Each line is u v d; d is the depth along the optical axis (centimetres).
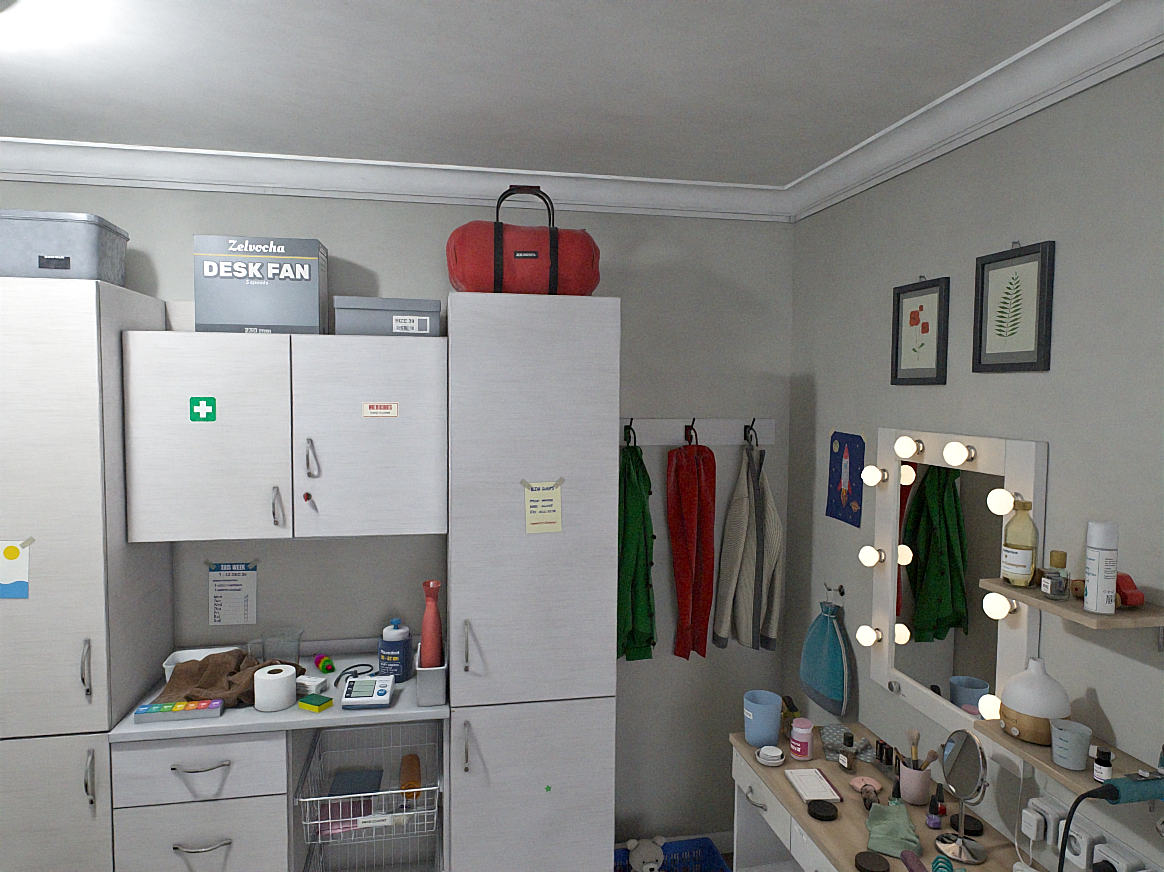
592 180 266.1
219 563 255.3
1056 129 166.7
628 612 265.3
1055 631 167.3
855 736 233.1
